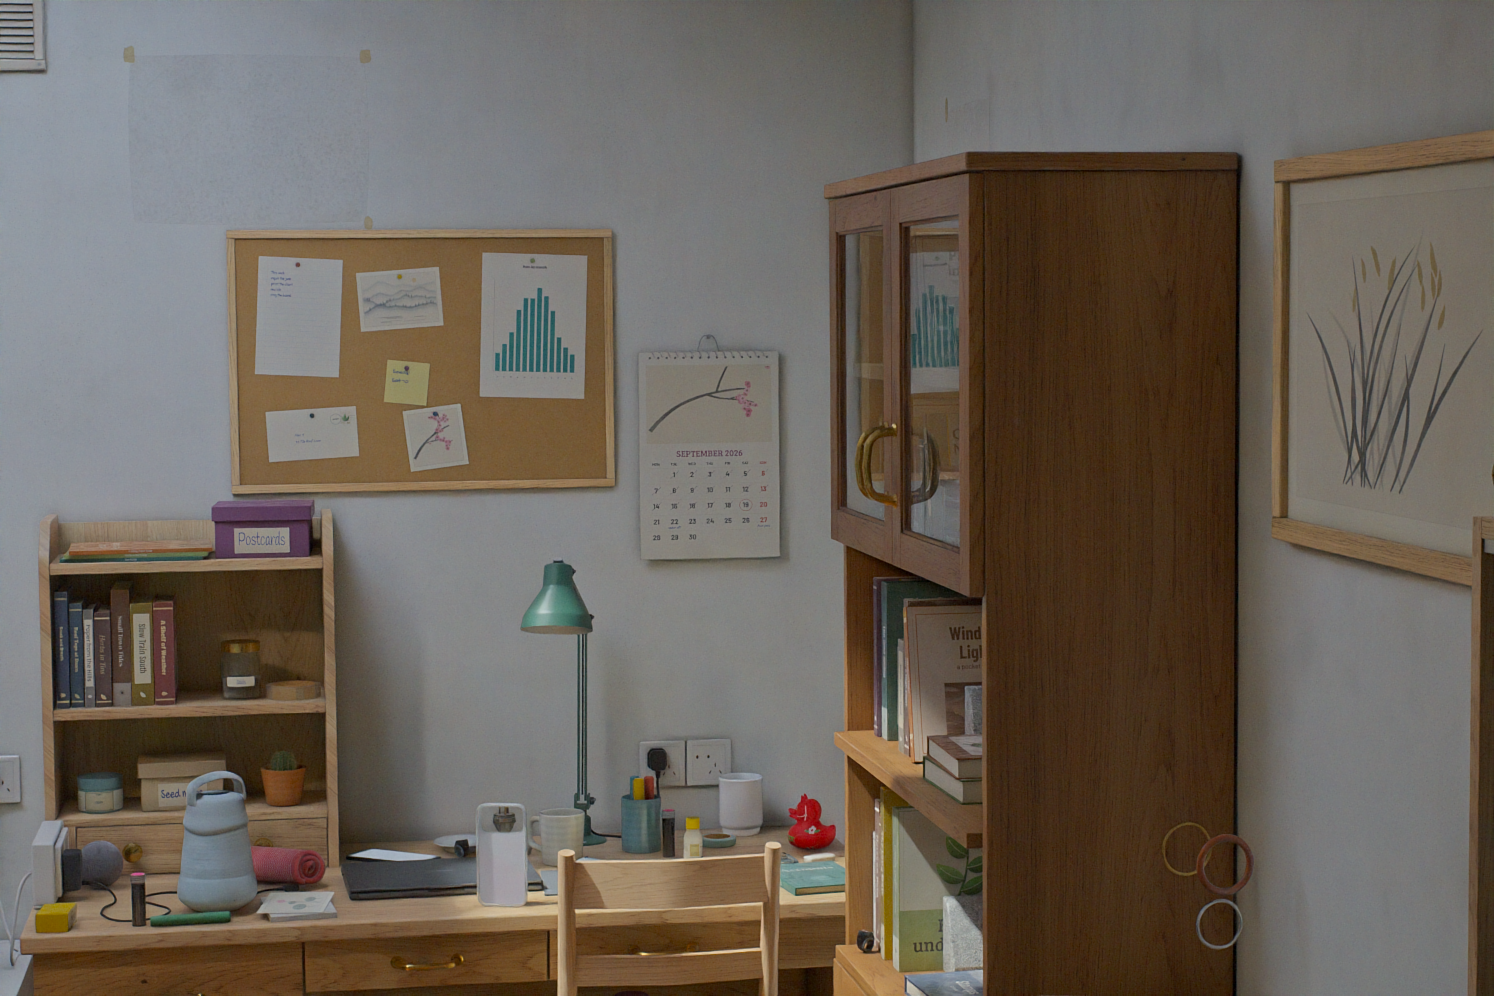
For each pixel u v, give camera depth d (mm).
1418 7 2765
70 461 4772
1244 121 3272
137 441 4789
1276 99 3165
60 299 4751
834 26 4948
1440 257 2698
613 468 4926
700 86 4915
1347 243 2933
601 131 4890
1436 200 2704
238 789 4362
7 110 4714
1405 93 2801
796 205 4959
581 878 4258
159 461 4798
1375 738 2912
